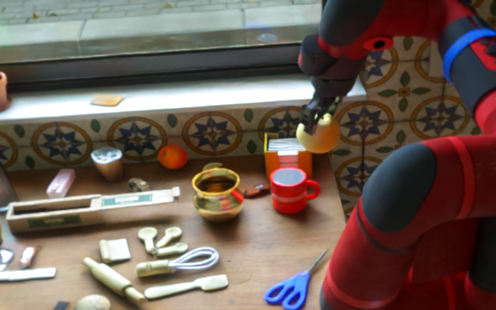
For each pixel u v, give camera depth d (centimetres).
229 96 184.9
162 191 172.1
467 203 76.3
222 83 191.5
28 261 157.8
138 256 159.0
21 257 159.0
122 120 188.1
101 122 188.3
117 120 188.1
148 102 185.1
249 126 190.5
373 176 82.9
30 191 183.5
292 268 152.3
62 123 188.2
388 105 187.4
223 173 167.5
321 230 162.4
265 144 176.6
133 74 194.8
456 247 101.5
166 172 186.8
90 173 188.8
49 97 191.3
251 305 143.8
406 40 175.4
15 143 191.9
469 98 91.9
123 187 182.2
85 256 160.2
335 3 105.5
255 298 145.4
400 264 88.7
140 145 193.5
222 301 145.3
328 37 109.5
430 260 101.7
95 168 190.7
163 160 183.3
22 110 186.0
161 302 146.2
